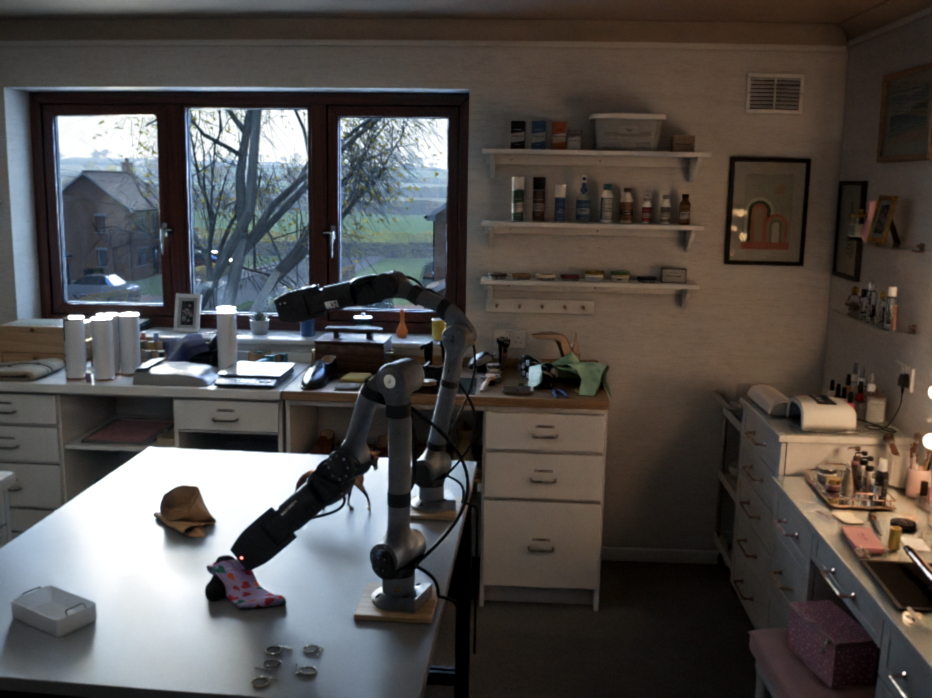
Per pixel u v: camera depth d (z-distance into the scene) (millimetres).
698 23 3818
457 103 4213
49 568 1979
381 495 2485
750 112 3921
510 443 3670
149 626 1734
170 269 4442
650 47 3902
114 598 1846
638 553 4292
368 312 4419
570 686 3218
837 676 2361
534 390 3743
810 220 3997
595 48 3929
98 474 4138
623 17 3763
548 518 3714
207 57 4034
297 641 1691
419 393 3658
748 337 4102
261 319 4293
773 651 2567
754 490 3510
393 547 1775
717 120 3949
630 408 4191
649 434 4206
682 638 3570
